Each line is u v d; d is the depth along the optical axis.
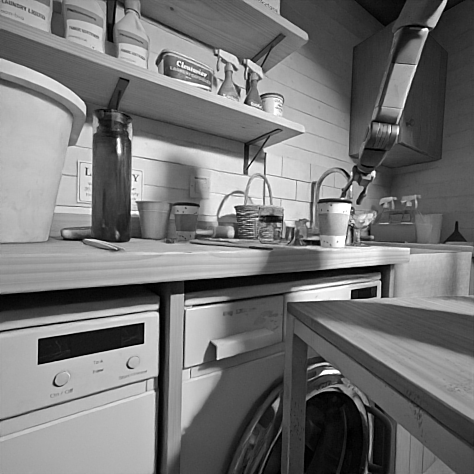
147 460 0.409
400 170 1.846
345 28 1.546
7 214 0.404
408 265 0.777
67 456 0.350
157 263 0.348
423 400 0.209
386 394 0.247
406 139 1.385
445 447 0.193
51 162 0.444
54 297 0.377
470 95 1.541
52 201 0.473
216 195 1.119
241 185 1.187
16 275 0.269
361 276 0.707
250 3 0.876
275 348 0.554
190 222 0.817
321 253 0.528
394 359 0.258
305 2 1.361
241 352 0.463
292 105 1.339
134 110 0.887
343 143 1.578
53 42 0.593
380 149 0.609
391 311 0.426
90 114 0.854
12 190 0.402
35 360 0.324
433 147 1.566
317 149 1.454
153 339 0.403
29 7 0.656
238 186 1.178
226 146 1.136
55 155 0.448
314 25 1.404
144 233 0.817
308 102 1.401
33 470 0.331
